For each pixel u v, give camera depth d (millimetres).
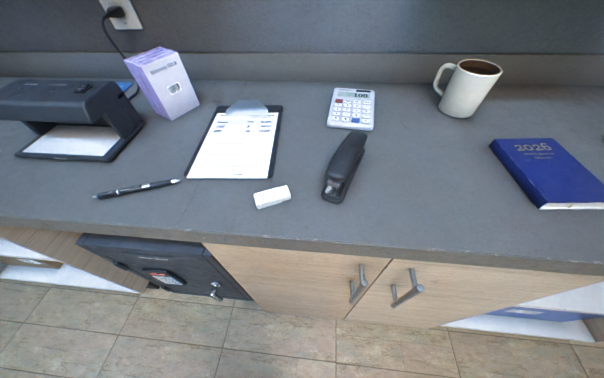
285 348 969
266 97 565
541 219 322
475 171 384
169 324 1040
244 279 575
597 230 308
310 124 486
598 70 520
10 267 1118
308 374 911
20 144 474
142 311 1079
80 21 567
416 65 551
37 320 1069
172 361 952
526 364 909
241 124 487
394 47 543
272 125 481
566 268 300
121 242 652
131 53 598
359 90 533
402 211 338
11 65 662
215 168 403
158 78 449
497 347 947
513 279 390
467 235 309
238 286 871
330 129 472
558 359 916
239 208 351
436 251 299
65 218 349
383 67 562
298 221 332
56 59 633
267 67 591
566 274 352
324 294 615
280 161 415
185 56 590
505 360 919
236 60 585
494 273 378
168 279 847
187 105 525
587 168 380
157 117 523
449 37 515
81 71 654
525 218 323
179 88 492
